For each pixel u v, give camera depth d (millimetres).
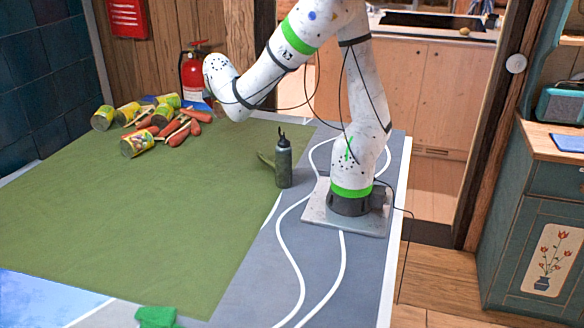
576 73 1893
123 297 1069
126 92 2613
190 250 1215
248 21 2193
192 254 1202
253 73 1299
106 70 2572
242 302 1061
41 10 2054
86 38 2360
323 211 1357
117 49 2481
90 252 1204
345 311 1043
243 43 2258
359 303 1064
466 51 2953
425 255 2482
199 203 1405
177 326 979
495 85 2042
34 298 1064
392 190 1356
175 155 1670
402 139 1817
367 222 1313
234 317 1023
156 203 1403
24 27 1980
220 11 2204
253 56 2278
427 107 3215
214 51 2322
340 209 1334
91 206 1384
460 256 2481
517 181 1872
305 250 1222
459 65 3010
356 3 1202
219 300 1065
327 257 1200
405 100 3233
